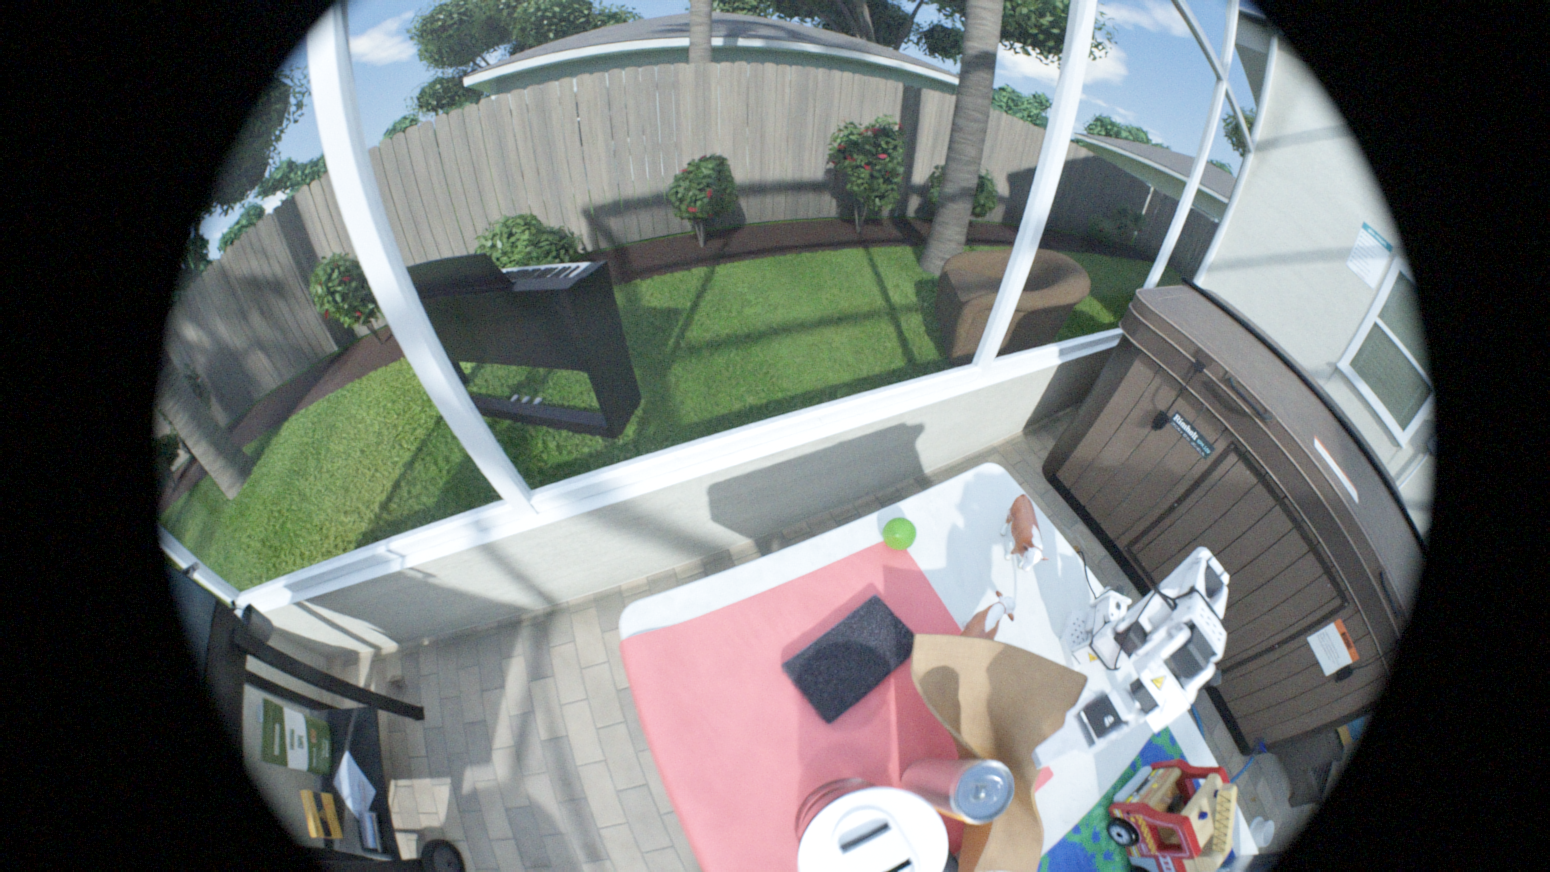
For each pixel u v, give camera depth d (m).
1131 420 1.114
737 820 0.292
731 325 2.282
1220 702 0.747
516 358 1.354
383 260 0.340
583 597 1.152
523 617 1.068
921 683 0.344
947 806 0.218
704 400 1.813
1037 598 0.483
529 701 0.882
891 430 1.237
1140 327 0.966
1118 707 0.190
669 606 0.467
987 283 2.007
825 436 1.087
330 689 0.421
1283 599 0.563
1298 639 0.476
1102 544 1.345
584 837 0.629
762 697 0.396
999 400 1.451
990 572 0.515
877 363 2.095
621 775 0.784
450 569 0.791
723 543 1.286
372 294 1.902
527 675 0.938
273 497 1.102
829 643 0.430
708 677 0.408
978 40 1.625
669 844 0.661
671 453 0.956
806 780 0.330
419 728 0.704
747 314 2.397
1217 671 0.155
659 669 0.405
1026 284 2.073
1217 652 0.165
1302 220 0.896
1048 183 0.775
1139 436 1.096
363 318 1.939
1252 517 0.698
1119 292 3.739
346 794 0.317
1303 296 1.121
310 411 1.676
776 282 2.783
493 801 0.628
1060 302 1.627
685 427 1.707
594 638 1.061
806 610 0.475
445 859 0.391
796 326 2.313
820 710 0.374
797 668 0.408
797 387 1.914
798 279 2.817
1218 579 0.230
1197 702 0.809
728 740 0.358
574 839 0.617
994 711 0.321
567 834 0.623
